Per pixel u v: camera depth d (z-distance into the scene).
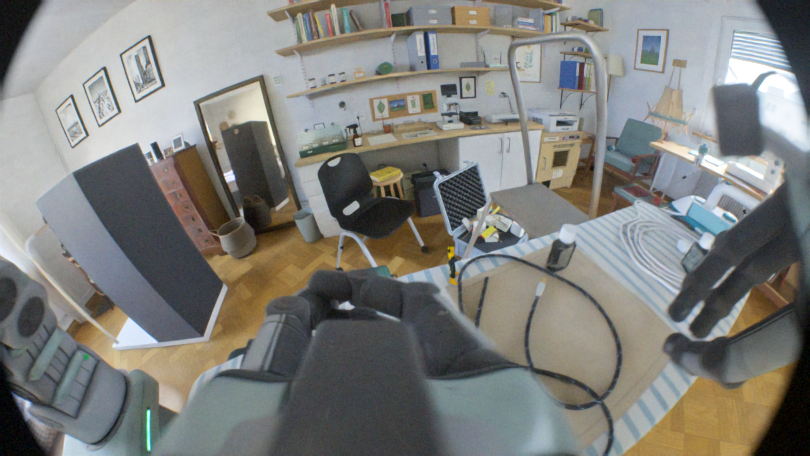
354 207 1.918
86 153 1.347
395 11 1.551
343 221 1.439
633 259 0.316
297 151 2.089
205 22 1.224
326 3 1.305
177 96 1.486
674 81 1.295
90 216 0.594
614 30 1.709
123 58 1.069
